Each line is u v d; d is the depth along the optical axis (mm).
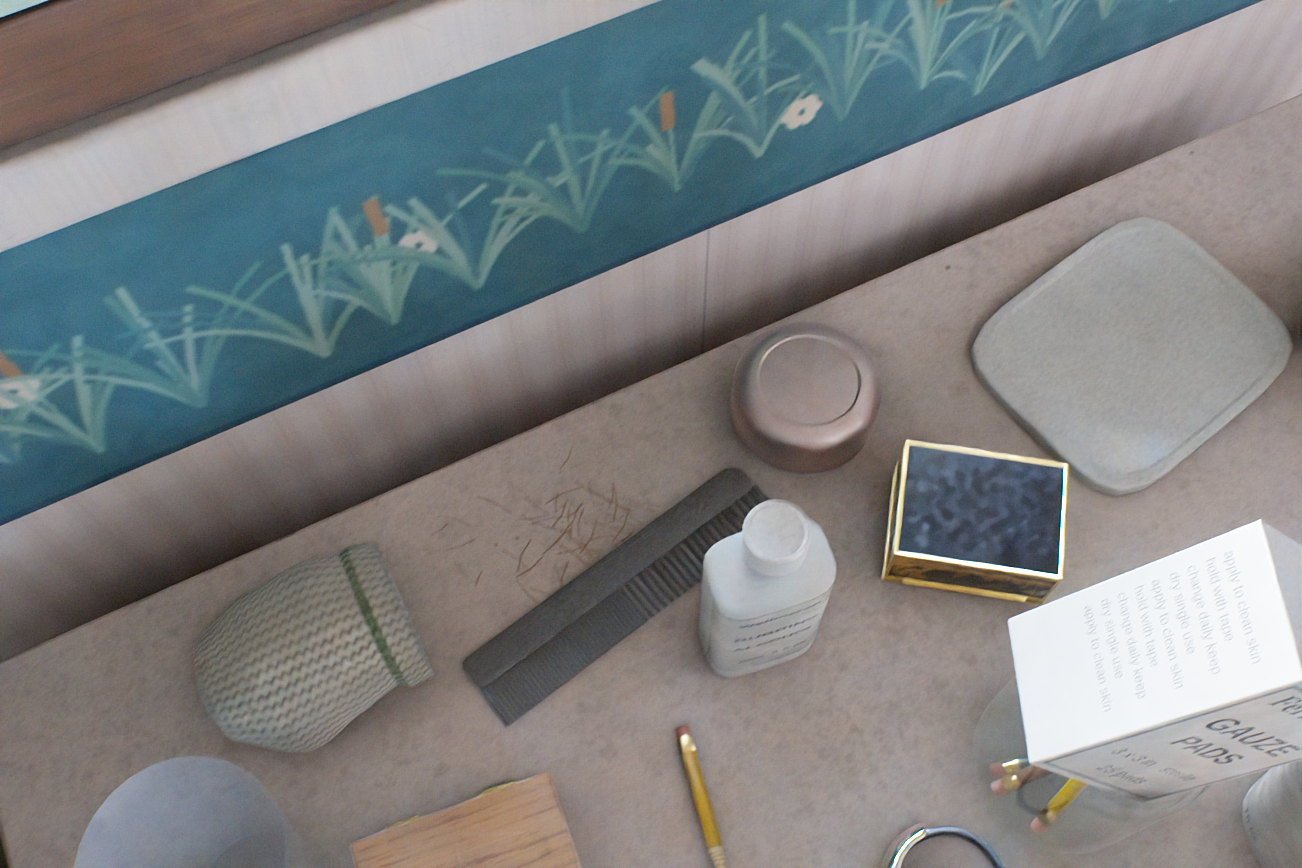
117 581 718
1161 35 741
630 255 679
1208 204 749
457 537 662
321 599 585
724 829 598
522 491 673
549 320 697
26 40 397
